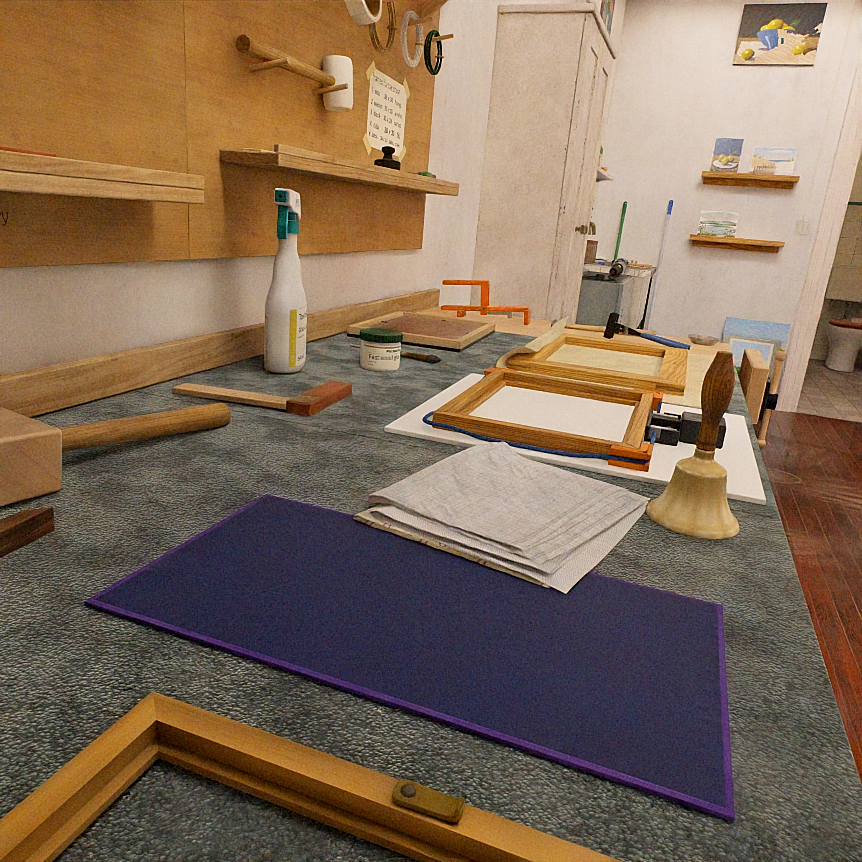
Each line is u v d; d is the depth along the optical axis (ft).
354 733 1.159
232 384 3.233
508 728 1.185
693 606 1.624
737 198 15.207
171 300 3.341
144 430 2.318
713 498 2.039
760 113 14.688
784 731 1.255
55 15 2.463
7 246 2.438
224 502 1.986
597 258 14.511
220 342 3.513
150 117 2.946
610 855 0.978
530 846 0.914
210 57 3.224
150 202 3.027
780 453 12.682
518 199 7.532
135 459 2.244
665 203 15.718
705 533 2.016
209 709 1.186
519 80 7.240
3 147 2.247
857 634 6.964
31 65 2.410
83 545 1.686
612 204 16.104
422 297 6.113
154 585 1.521
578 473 2.460
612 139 15.775
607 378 3.868
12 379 2.446
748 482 2.458
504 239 7.688
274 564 1.649
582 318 9.682
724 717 1.259
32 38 2.397
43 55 2.445
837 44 13.970
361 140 4.738
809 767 1.175
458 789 1.065
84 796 0.956
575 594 1.631
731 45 14.576
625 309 10.421
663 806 1.068
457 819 0.938
